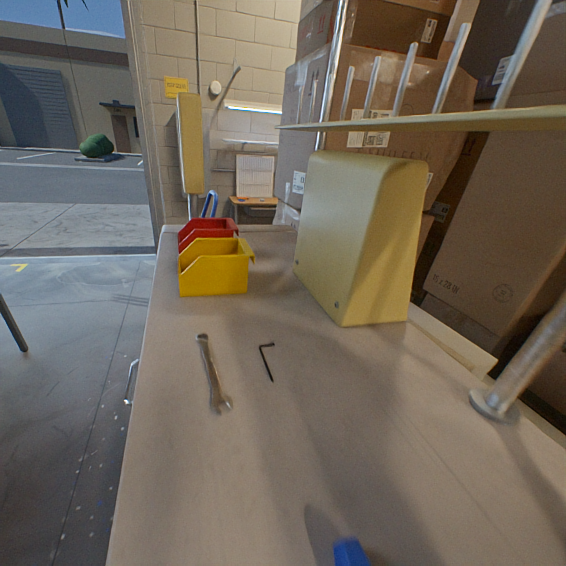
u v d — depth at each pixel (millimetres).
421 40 1257
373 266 385
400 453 264
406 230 366
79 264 3632
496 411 305
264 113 3271
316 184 477
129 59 1581
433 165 1016
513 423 298
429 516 220
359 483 238
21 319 2545
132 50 1564
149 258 3955
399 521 216
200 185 665
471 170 1066
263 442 264
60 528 1250
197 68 2913
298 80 958
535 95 807
